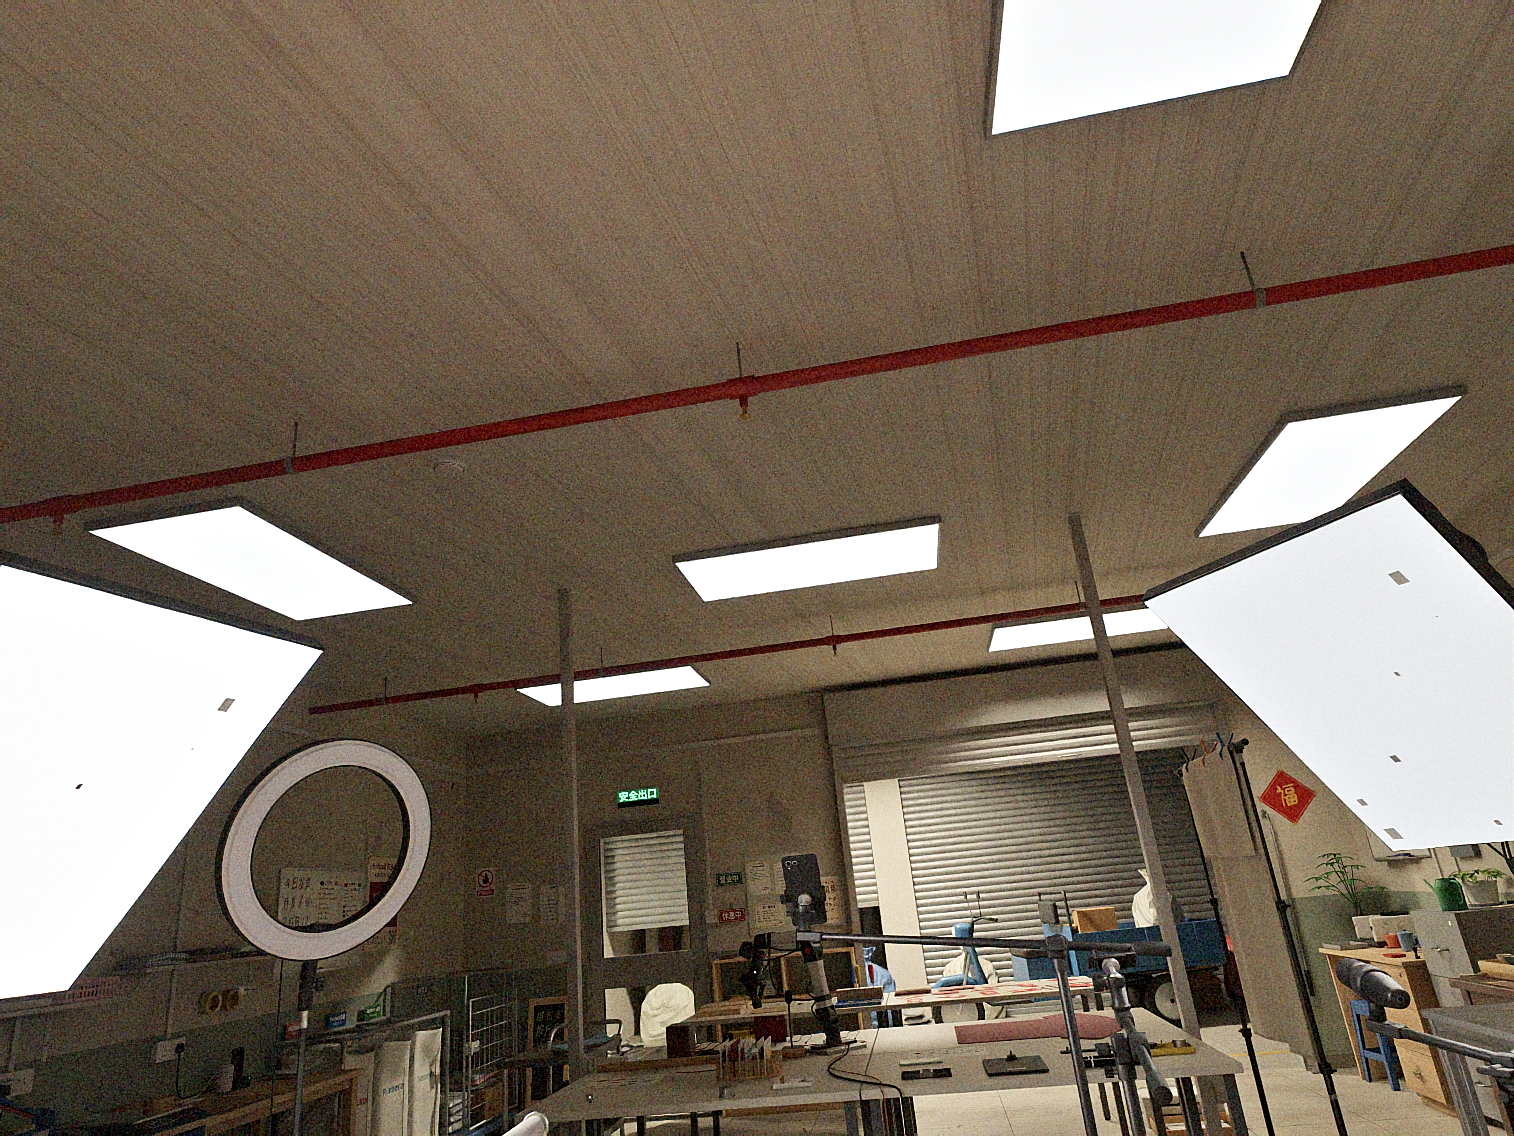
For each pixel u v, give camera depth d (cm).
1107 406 325.5
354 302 234.2
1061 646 666.4
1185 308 244.3
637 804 729.5
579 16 165.9
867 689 710.4
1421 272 237.1
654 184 205.9
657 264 231.4
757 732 734.4
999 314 266.1
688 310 250.4
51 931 142.7
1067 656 699.4
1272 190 227.1
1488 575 133.7
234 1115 388.7
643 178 203.9
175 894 449.6
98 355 244.7
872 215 222.0
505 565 414.5
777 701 739.8
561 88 179.9
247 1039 482.2
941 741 700.6
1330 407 342.0
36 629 116.2
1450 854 523.9
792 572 449.4
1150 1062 124.5
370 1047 518.7
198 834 469.6
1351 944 586.5
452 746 748.5
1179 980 354.5
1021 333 250.0
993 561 473.1
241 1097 417.8
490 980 707.1
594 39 170.5
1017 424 332.0
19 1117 359.0
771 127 193.8
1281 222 239.0
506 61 173.1
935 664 682.8
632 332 257.5
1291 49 183.2
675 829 720.6
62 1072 379.1
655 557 422.7
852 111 191.9
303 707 567.6
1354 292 272.6
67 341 238.1
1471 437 381.3
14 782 125.5
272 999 504.6
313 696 579.0
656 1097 323.1
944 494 385.6
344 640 495.2
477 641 519.8
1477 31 187.7
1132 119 201.1
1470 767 156.0
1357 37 186.3
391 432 296.1
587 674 548.7
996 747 692.8
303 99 176.7
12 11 155.3
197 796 149.8
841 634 578.8
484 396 281.3
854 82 185.0
